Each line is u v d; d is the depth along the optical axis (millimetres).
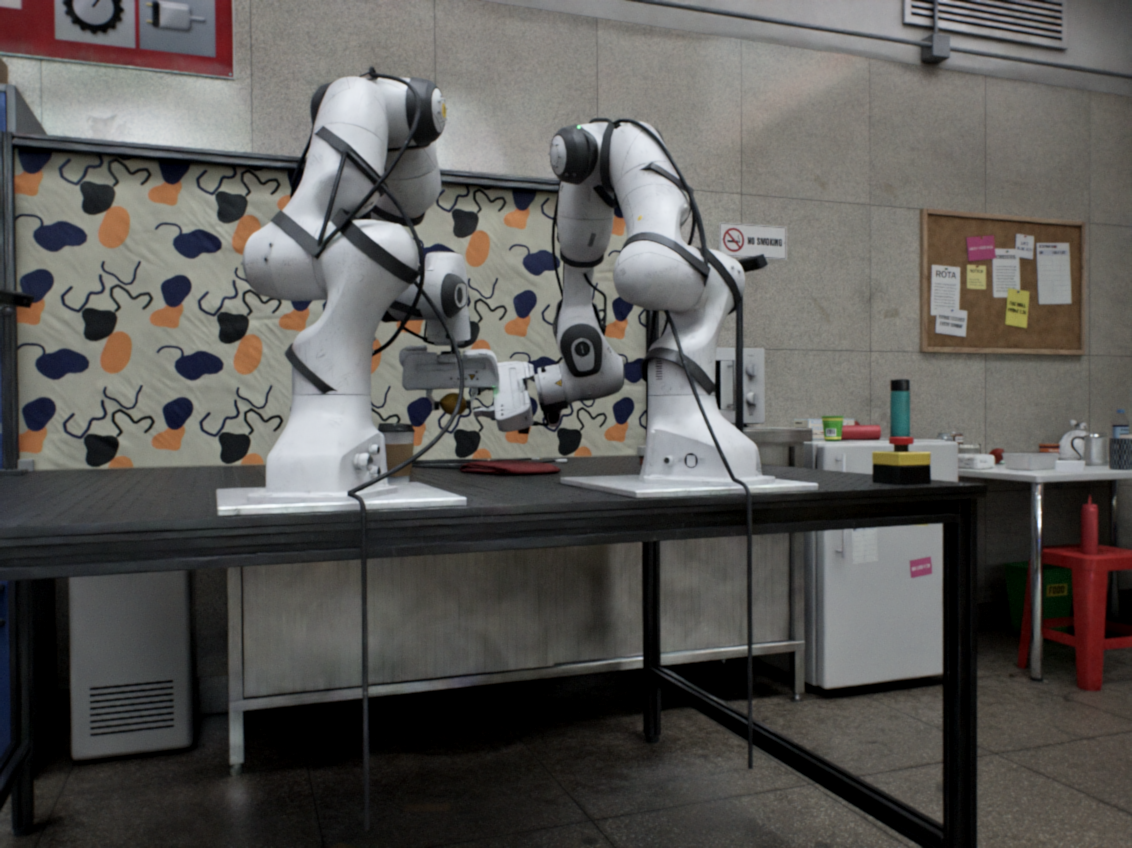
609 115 3422
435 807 2249
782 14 3664
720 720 2293
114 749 2558
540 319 2592
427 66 3193
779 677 3335
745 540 3002
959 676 1555
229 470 2104
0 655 2375
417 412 2472
